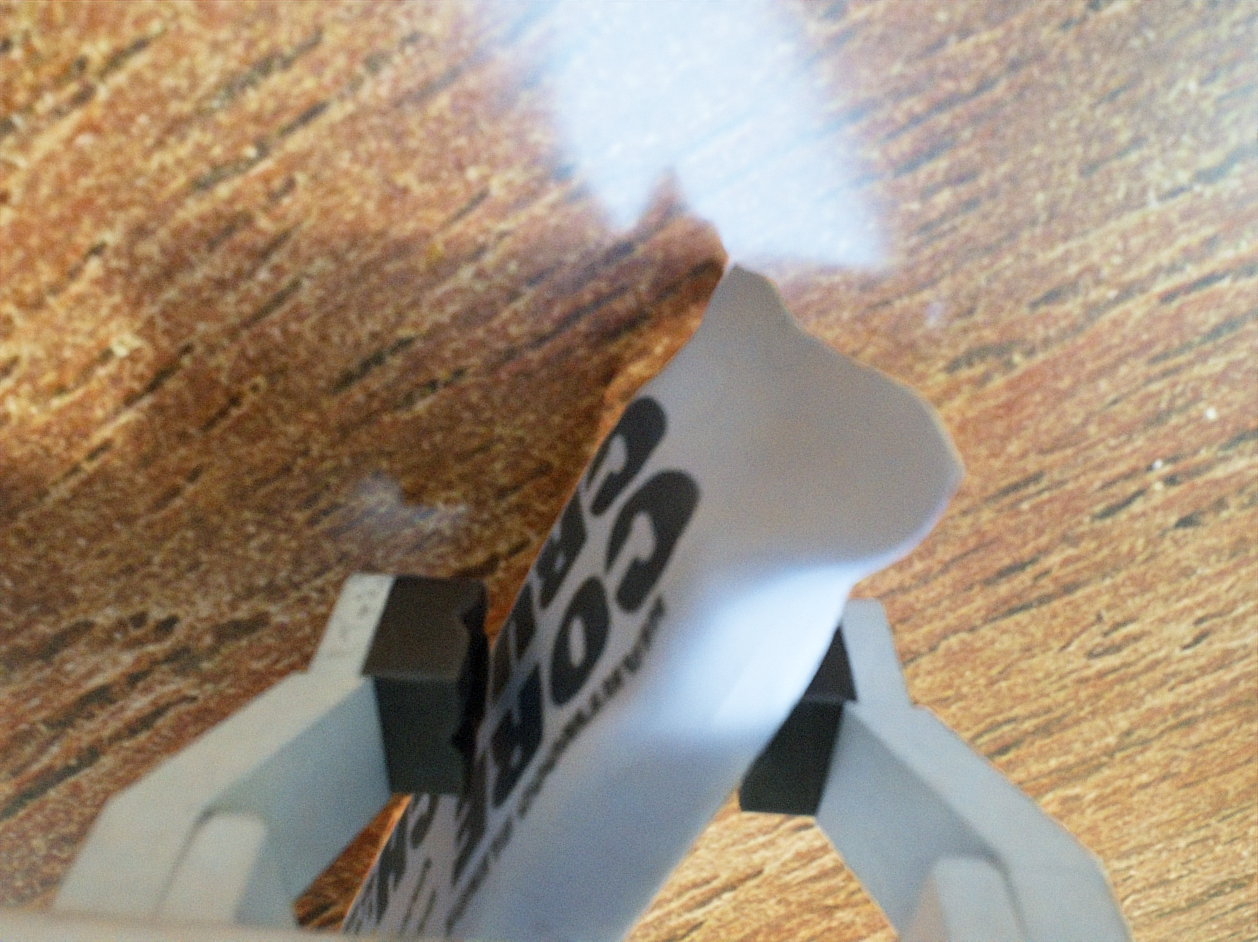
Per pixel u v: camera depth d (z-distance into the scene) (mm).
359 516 125
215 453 119
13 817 143
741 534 76
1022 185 114
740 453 90
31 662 131
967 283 119
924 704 152
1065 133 111
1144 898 183
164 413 116
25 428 115
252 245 108
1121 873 178
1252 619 151
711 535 78
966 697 152
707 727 78
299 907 159
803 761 93
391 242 109
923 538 137
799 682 78
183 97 100
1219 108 112
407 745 95
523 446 123
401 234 109
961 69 107
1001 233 116
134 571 126
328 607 131
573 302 115
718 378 100
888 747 83
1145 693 156
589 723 83
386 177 106
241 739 81
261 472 121
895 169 111
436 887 105
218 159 103
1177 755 164
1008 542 139
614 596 89
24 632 128
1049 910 69
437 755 95
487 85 103
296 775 84
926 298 119
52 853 147
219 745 80
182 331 111
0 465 117
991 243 117
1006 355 124
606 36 102
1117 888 180
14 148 100
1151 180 115
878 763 85
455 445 122
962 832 77
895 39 105
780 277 116
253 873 70
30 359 111
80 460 118
